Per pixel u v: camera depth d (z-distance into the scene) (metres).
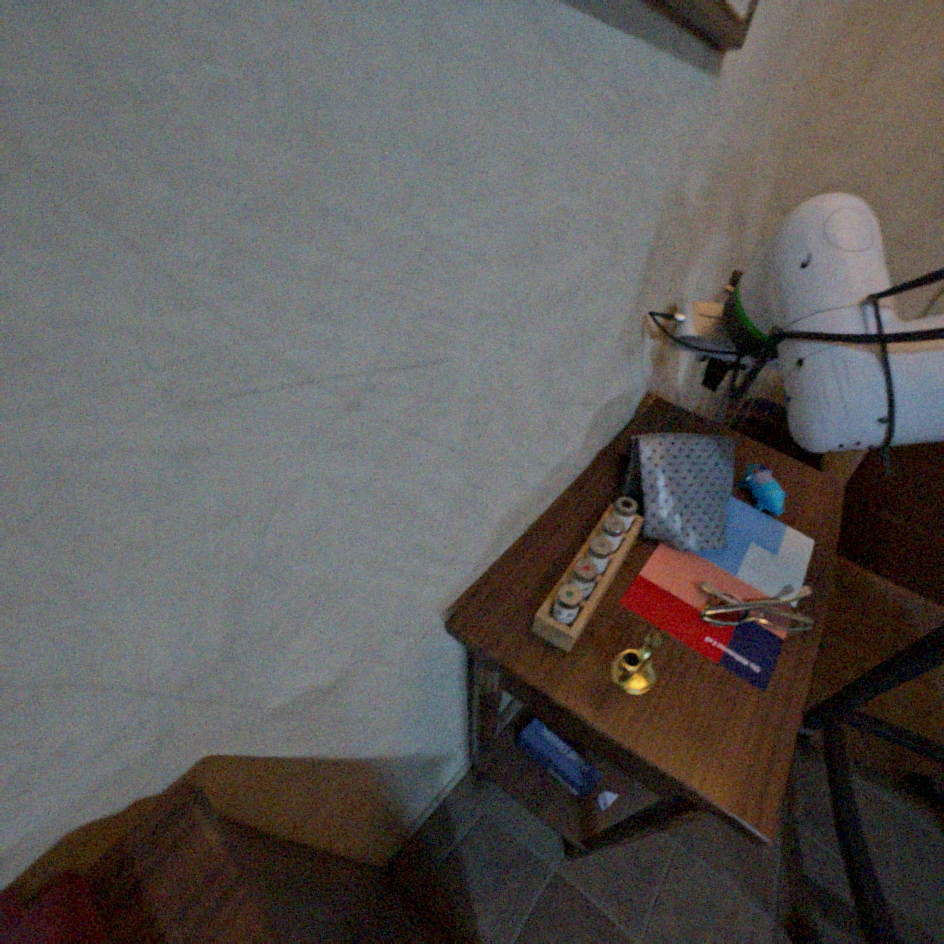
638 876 0.808
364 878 0.518
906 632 1.227
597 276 0.411
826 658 1.171
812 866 0.817
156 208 0.126
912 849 0.848
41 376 0.121
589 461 0.641
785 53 0.612
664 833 0.867
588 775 0.738
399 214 0.209
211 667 0.235
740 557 0.479
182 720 0.230
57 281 0.115
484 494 0.421
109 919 0.181
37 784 0.176
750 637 0.403
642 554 0.485
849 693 0.823
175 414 0.165
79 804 0.197
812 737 1.006
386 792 0.606
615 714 0.355
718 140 0.531
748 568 0.467
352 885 0.429
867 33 0.832
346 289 0.207
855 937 0.756
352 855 0.631
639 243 0.458
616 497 0.550
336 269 0.197
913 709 1.054
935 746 0.818
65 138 0.105
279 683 0.294
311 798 0.414
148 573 0.181
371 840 0.675
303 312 0.194
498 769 0.808
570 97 0.261
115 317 0.131
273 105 0.138
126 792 0.217
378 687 0.422
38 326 0.116
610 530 0.437
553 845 0.858
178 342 0.153
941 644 0.649
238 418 0.191
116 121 0.110
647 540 0.500
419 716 0.557
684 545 0.480
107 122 0.109
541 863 0.831
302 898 0.273
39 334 0.117
